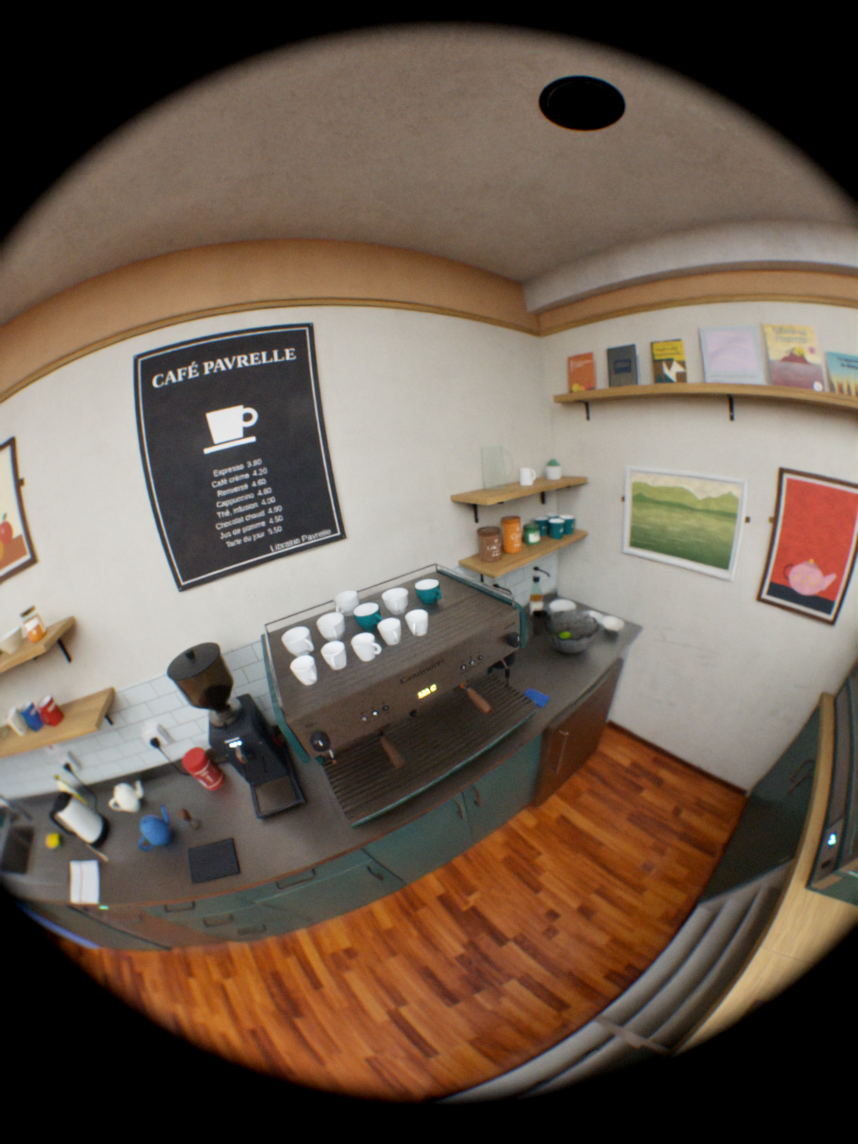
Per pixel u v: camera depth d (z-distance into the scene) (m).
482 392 1.242
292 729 0.562
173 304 0.479
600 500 1.462
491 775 0.934
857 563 0.437
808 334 0.337
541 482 1.376
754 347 0.549
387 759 0.824
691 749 1.240
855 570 0.448
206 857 0.463
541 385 1.438
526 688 1.201
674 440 1.031
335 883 0.644
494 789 0.991
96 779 0.509
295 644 0.743
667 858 0.792
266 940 0.514
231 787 0.763
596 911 0.665
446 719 1.014
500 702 1.010
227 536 0.814
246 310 0.635
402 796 0.719
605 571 1.565
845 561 0.485
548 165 0.335
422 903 0.863
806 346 0.368
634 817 1.103
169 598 0.738
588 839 1.071
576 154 0.260
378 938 0.658
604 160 0.253
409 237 0.756
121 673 0.639
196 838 0.520
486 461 1.346
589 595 1.704
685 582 1.178
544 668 1.298
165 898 0.254
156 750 0.721
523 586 1.691
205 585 0.808
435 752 0.843
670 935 0.375
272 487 0.865
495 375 1.257
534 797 1.291
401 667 0.708
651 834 0.965
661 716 1.415
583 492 1.534
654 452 1.131
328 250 0.689
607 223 0.580
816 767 0.357
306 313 0.754
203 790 0.719
